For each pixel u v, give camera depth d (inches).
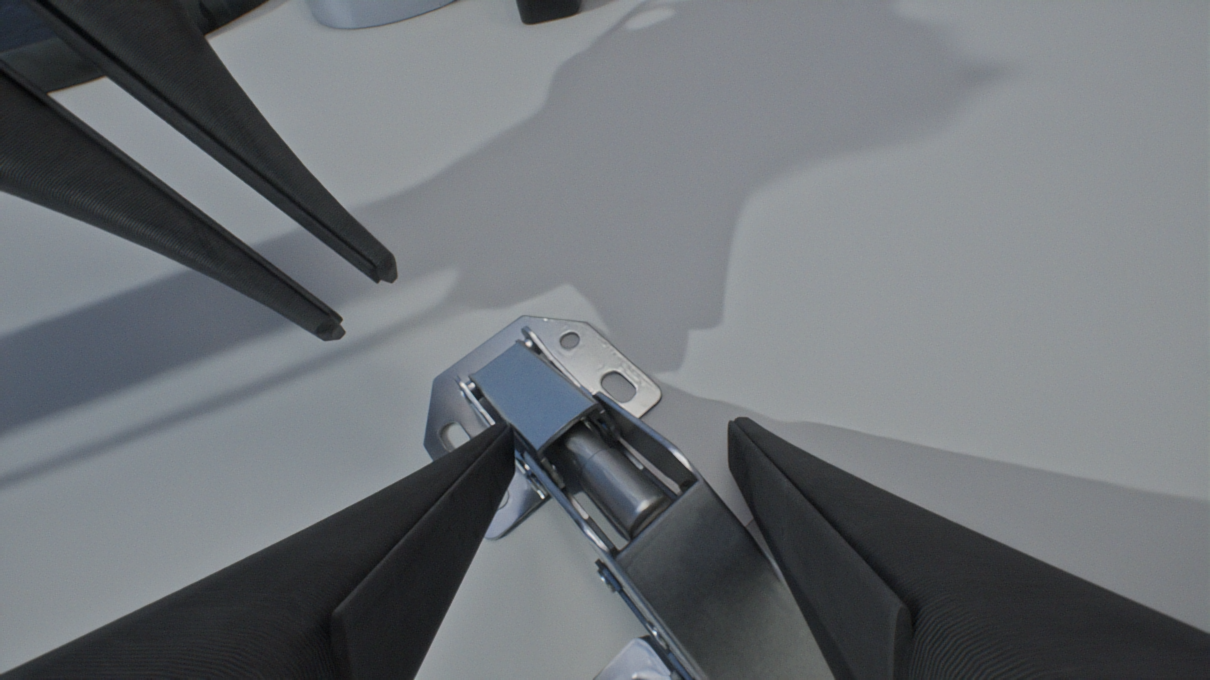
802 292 5.20
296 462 5.06
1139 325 4.39
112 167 3.06
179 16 3.28
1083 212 5.18
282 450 5.17
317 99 9.87
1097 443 3.90
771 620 2.89
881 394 4.42
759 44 8.21
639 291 5.59
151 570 4.64
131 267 7.58
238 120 3.28
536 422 3.88
